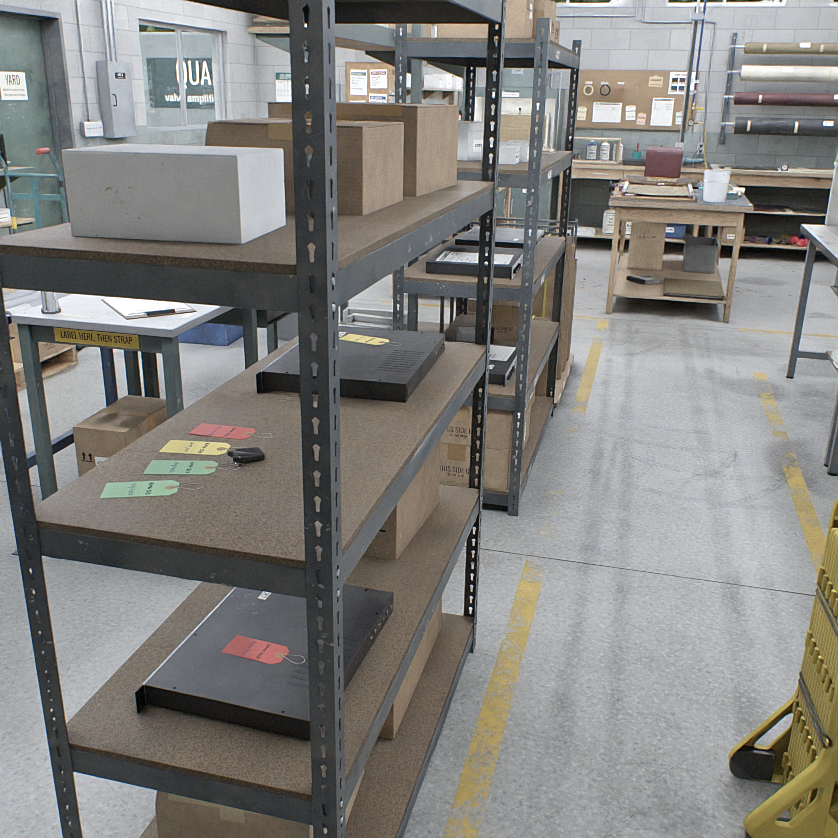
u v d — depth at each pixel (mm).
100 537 1332
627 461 4046
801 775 1893
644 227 7540
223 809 1607
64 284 1200
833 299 7433
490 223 2241
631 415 4630
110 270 1175
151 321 2761
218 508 1403
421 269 3435
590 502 3630
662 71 9341
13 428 1300
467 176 3108
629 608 2884
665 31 9230
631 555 3217
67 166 1247
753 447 4239
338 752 1366
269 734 1527
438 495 2391
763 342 6074
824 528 3451
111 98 7603
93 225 1270
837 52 8732
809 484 3843
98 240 1250
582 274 8256
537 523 3443
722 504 3637
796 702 2063
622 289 6868
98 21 7495
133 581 2981
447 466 3522
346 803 1454
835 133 8822
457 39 2967
